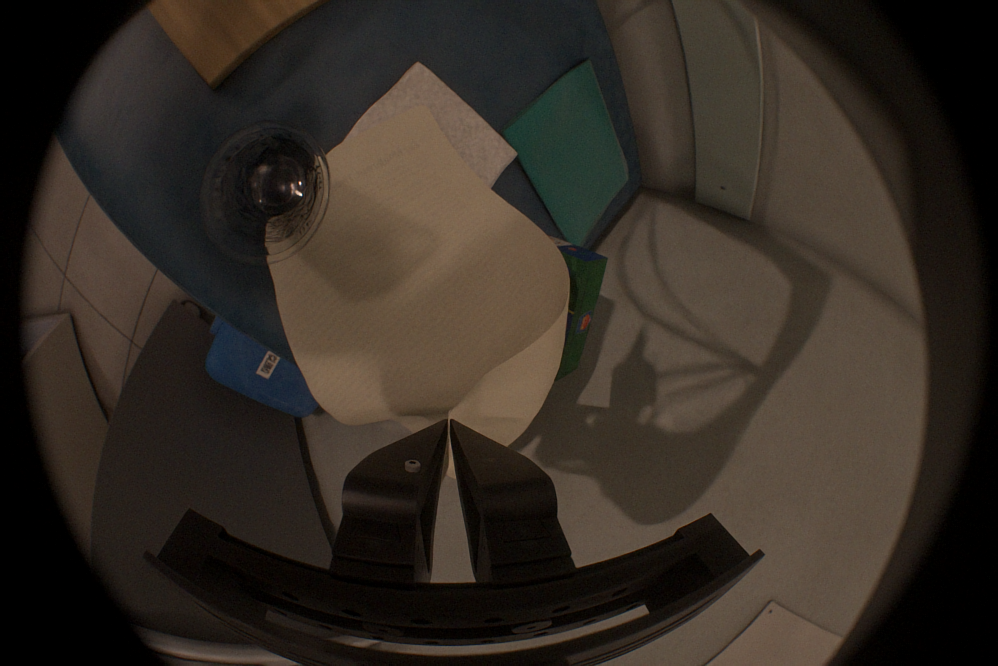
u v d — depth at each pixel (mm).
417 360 182
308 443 557
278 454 438
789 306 280
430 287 194
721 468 238
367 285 174
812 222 259
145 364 215
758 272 330
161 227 91
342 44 124
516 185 302
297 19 86
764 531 164
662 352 352
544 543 52
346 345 166
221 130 100
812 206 243
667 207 477
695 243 410
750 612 105
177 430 225
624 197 458
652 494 263
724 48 177
